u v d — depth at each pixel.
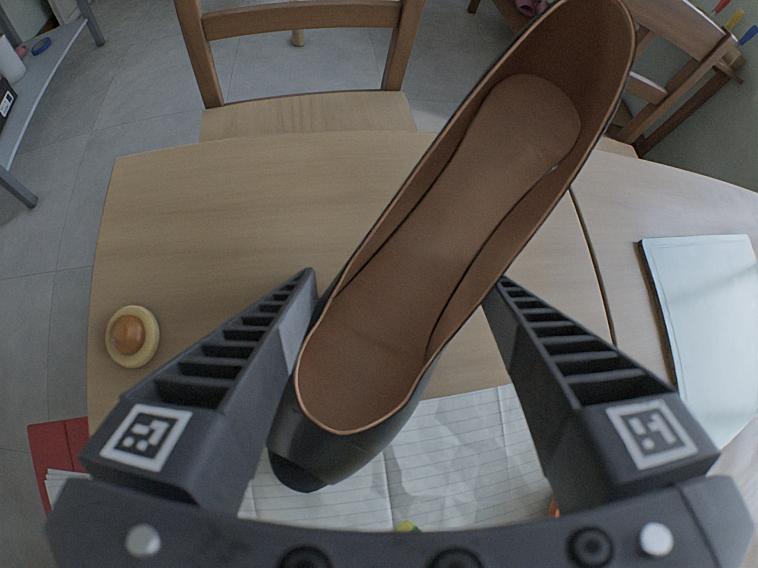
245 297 0.194
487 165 0.143
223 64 1.183
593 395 0.081
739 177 0.805
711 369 0.227
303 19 0.457
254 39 1.251
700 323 0.238
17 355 0.747
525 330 0.105
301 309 0.143
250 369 0.092
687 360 0.224
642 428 0.061
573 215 0.249
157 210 0.201
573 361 0.089
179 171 0.211
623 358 0.086
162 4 1.295
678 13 0.359
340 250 0.211
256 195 0.214
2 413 0.678
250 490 0.163
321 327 0.185
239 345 0.103
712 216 0.299
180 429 0.068
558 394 0.079
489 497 0.180
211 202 0.208
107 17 1.234
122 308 0.173
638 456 0.054
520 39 0.094
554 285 0.227
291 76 1.200
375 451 0.152
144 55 1.159
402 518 0.171
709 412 0.214
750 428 0.225
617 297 0.234
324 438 0.138
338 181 0.225
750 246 0.298
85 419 0.394
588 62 0.118
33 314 0.796
